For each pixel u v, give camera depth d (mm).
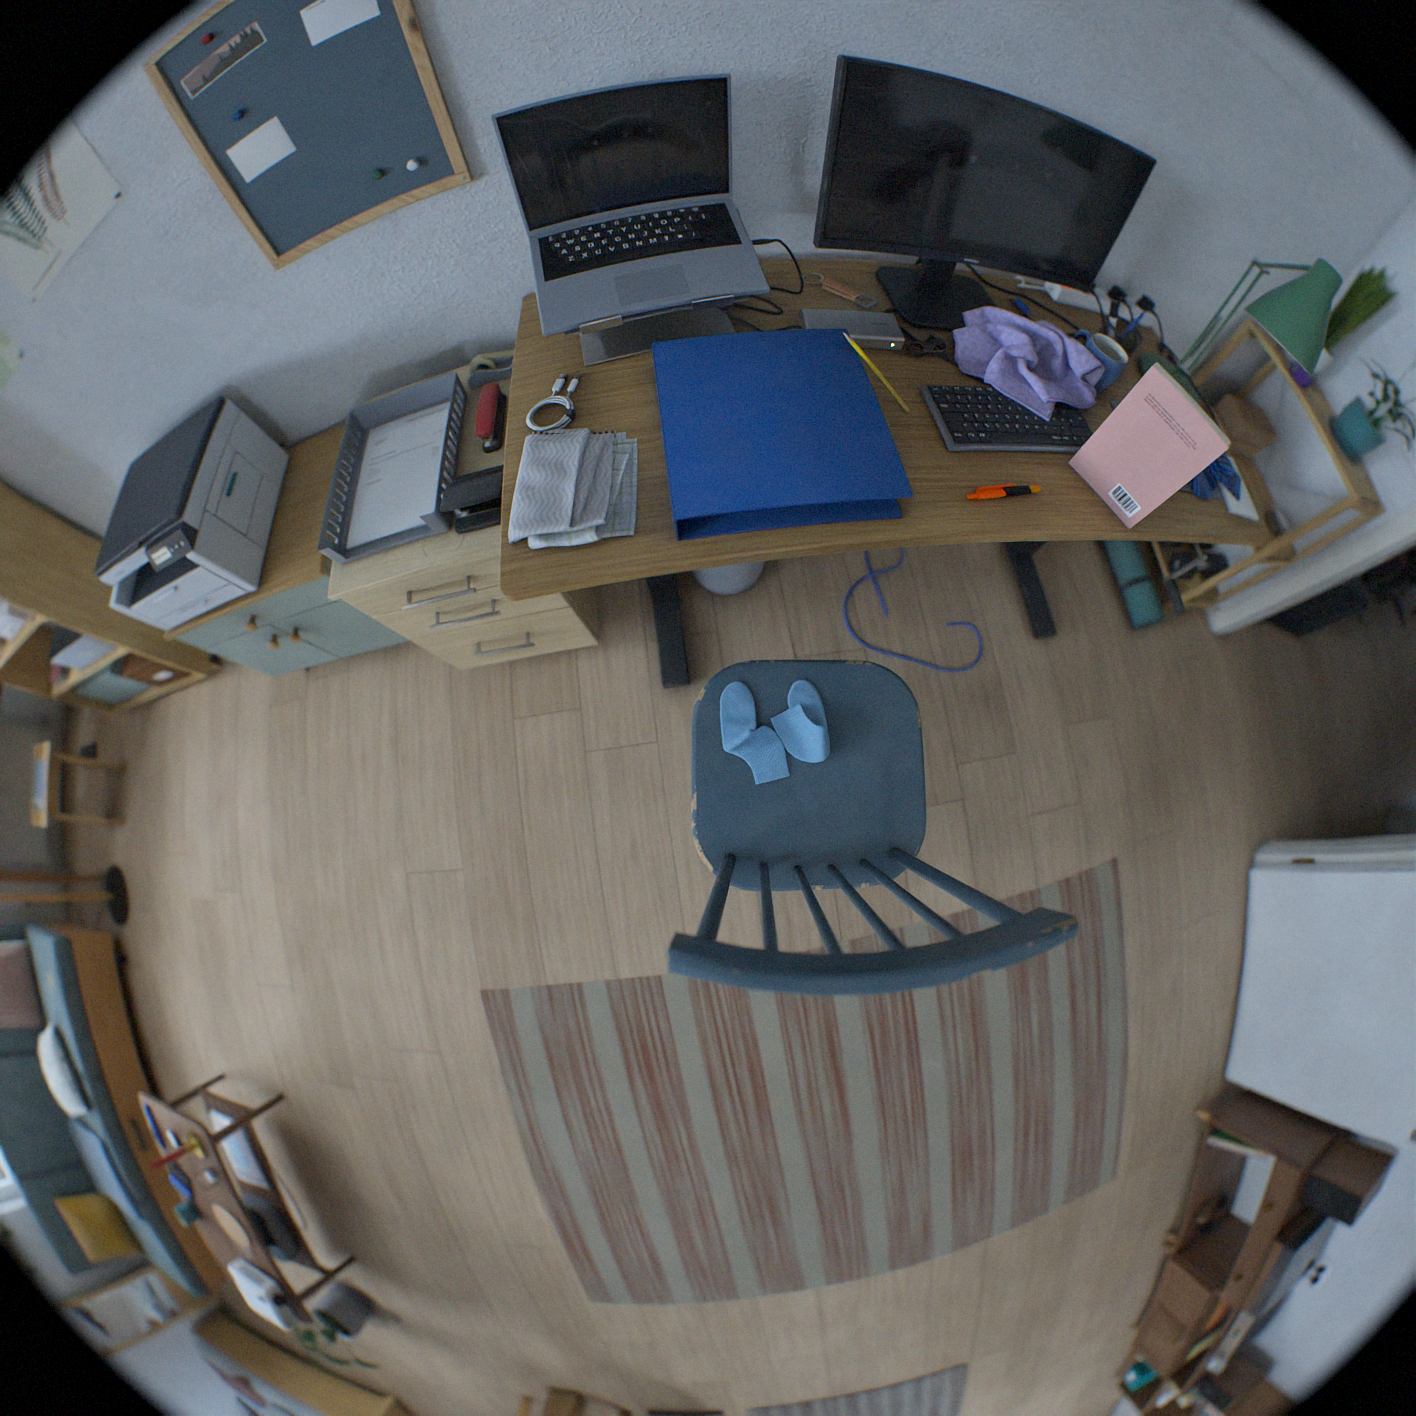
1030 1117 1086
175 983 1128
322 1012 1150
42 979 686
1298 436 774
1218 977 1139
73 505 591
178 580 649
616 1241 1022
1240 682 1328
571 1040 1155
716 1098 1126
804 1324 941
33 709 1085
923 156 400
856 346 594
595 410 641
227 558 696
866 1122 1106
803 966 410
